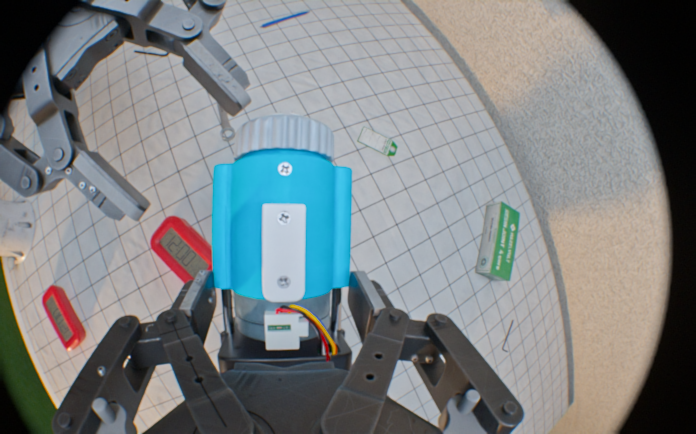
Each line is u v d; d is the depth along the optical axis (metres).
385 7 0.542
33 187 0.058
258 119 0.112
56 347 0.355
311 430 0.055
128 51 0.417
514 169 0.565
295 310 0.113
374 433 0.055
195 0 0.078
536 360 0.549
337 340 0.137
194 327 0.101
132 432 0.053
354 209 0.482
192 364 0.064
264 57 0.472
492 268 0.472
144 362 0.083
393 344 0.080
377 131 0.501
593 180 0.395
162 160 0.427
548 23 0.285
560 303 0.622
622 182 0.316
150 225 0.418
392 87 0.516
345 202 0.139
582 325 0.543
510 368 0.529
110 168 0.086
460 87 0.555
